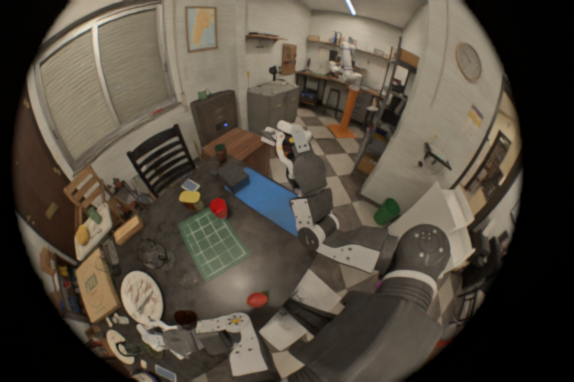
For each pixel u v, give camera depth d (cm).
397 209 114.7
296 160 26.5
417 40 67.7
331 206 28.6
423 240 10.9
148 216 57.9
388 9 83.1
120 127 91.3
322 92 343.1
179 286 37.5
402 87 128.1
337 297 52.7
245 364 6.8
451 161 59.4
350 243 19.9
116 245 41.4
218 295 37.7
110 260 34.3
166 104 126.0
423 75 52.3
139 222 49.8
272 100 186.5
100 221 42.9
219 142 129.1
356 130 277.7
